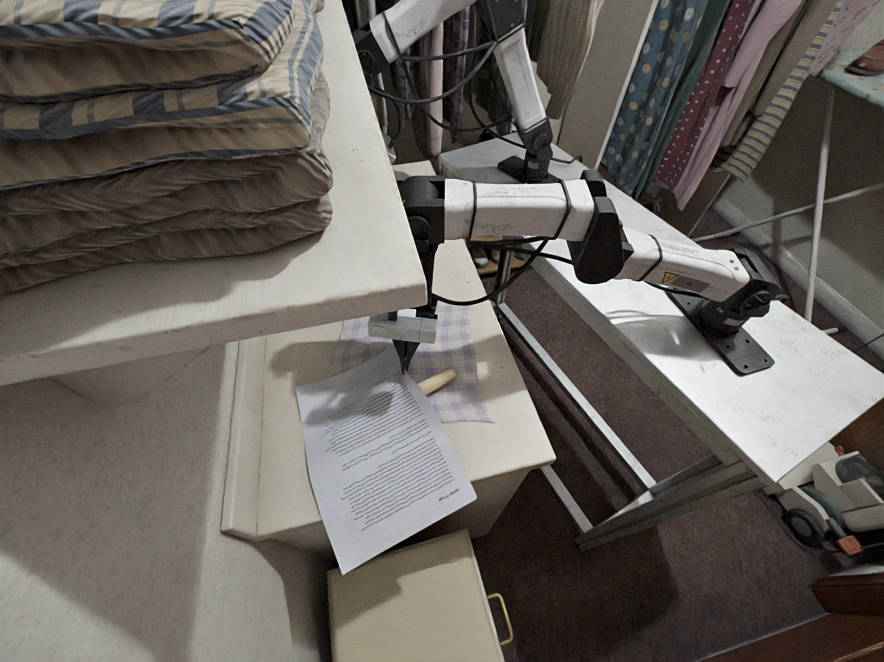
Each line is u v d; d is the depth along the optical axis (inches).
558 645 42.84
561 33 40.98
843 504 45.33
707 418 22.16
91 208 6.25
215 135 6.11
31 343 6.55
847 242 67.56
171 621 13.37
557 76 43.73
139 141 5.98
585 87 58.86
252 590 19.56
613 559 47.85
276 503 20.92
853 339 68.09
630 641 43.01
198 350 11.04
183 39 4.90
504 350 26.96
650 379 25.19
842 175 66.40
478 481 22.02
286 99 5.80
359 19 33.05
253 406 22.95
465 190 18.04
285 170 6.67
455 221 17.96
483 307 29.40
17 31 4.60
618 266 19.43
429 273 21.40
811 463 51.45
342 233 8.29
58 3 4.68
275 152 6.23
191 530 15.51
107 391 11.52
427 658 24.90
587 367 64.92
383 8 44.20
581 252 18.85
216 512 17.64
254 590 19.77
